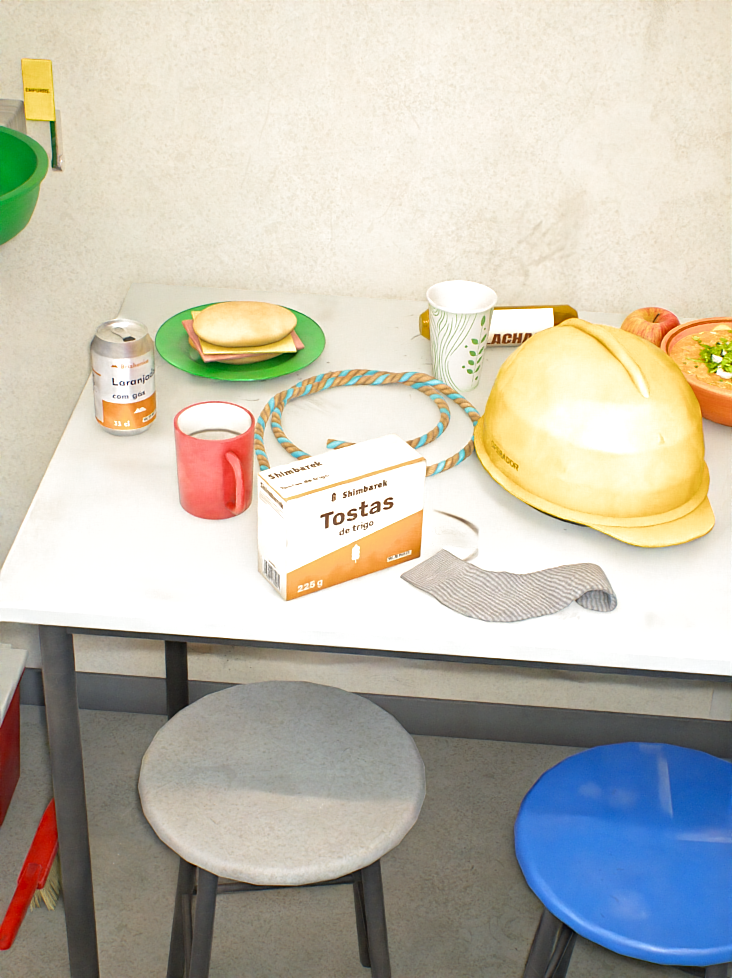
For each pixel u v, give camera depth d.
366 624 1.502
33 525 1.619
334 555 1.529
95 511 1.644
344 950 2.125
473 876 2.242
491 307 1.815
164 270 2.106
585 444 1.588
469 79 1.940
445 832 2.311
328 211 2.044
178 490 1.651
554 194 2.009
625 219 2.019
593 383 1.600
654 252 2.040
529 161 1.989
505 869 2.255
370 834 1.667
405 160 2.001
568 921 1.590
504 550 1.609
